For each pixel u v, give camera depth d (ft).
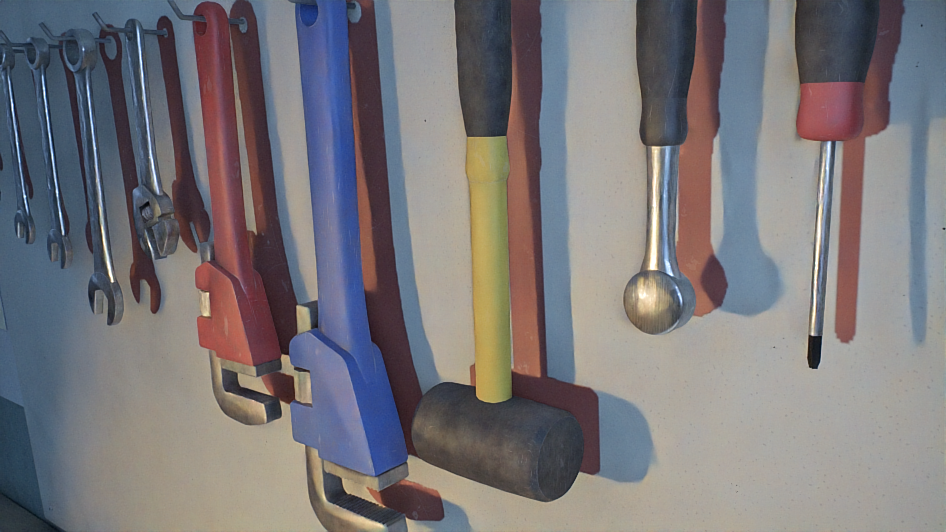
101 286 2.712
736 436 1.537
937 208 1.246
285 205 2.252
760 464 1.518
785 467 1.488
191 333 2.710
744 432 1.525
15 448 4.169
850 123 1.158
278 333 2.396
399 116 1.912
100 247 2.680
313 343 1.984
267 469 2.589
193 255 2.603
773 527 1.527
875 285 1.325
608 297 1.652
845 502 1.431
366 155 2.007
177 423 2.898
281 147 2.211
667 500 1.663
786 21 1.327
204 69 2.132
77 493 3.607
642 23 1.334
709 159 1.456
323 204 1.913
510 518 1.955
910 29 1.219
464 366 1.947
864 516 1.415
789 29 1.327
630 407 1.673
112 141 2.776
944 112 1.214
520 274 1.781
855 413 1.388
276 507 2.602
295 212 2.231
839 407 1.403
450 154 1.838
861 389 1.373
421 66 1.838
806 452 1.457
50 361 3.494
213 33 2.091
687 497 1.632
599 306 1.670
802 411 1.446
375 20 1.895
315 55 1.845
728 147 1.431
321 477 2.099
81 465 3.515
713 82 1.423
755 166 1.408
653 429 1.649
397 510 2.217
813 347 1.248
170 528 3.104
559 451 1.637
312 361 1.999
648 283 1.403
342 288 1.925
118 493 3.335
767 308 1.447
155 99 2.554
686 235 1.515
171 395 2.884
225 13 2.109
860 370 1.368
